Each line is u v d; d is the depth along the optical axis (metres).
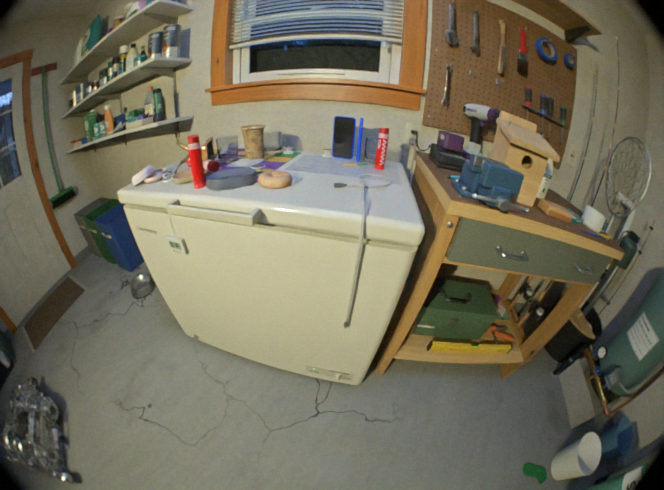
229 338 0.874
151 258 0.700
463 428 0.675
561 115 0.547
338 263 0.514
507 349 0.773
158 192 0.527
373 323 0.608
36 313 0.756
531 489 0.268
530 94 0.561
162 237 0.614
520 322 0.935
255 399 0.819
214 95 0.902
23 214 0.682
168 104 0.967
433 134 0.842
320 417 0.776
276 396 0.844
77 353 0.715
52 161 0.864
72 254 1.275
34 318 0.713
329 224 0.459
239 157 0.818
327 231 0.472
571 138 0.605
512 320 0.956
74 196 1.226
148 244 0.658
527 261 0.469
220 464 0.538
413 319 0.697
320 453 0.639
